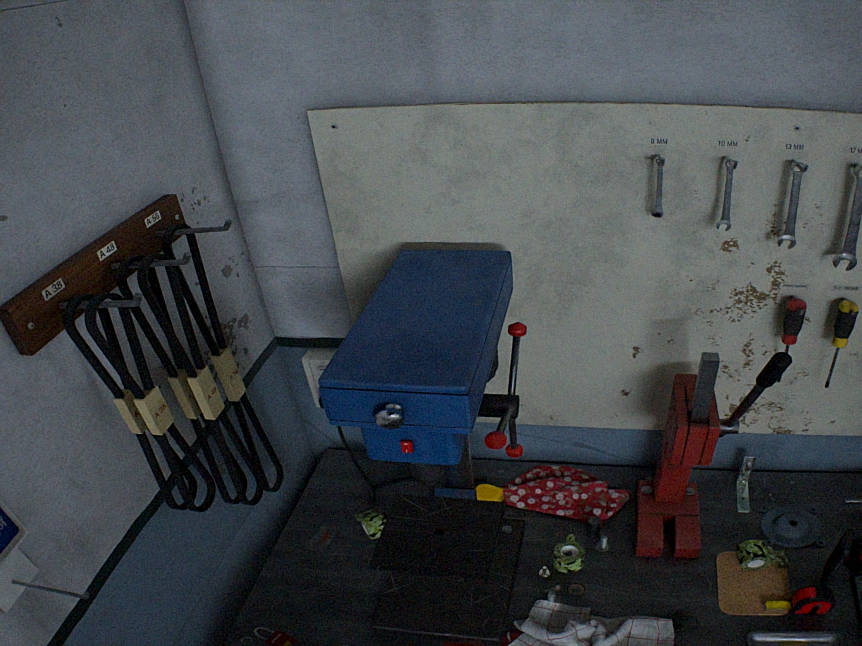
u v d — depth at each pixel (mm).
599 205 1115
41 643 785
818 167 992
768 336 1220
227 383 1172
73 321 791
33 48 729
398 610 1202
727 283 1165
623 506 1432
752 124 970
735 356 1264
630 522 1390
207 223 1184
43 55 748
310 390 1569
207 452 1117
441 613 1190
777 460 1464
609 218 1127
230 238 1266
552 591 1250
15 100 720
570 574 1283
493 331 971
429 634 1153
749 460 1404
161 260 890
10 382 764
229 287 1277
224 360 1148
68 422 867
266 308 1430
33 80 741
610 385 1366
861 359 1212
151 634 1031
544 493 1467
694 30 917
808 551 1258
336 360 869
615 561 1301
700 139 1005
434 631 1154
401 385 815
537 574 1291
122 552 974
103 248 887
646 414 1401
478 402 879
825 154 975
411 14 979
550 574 1288
